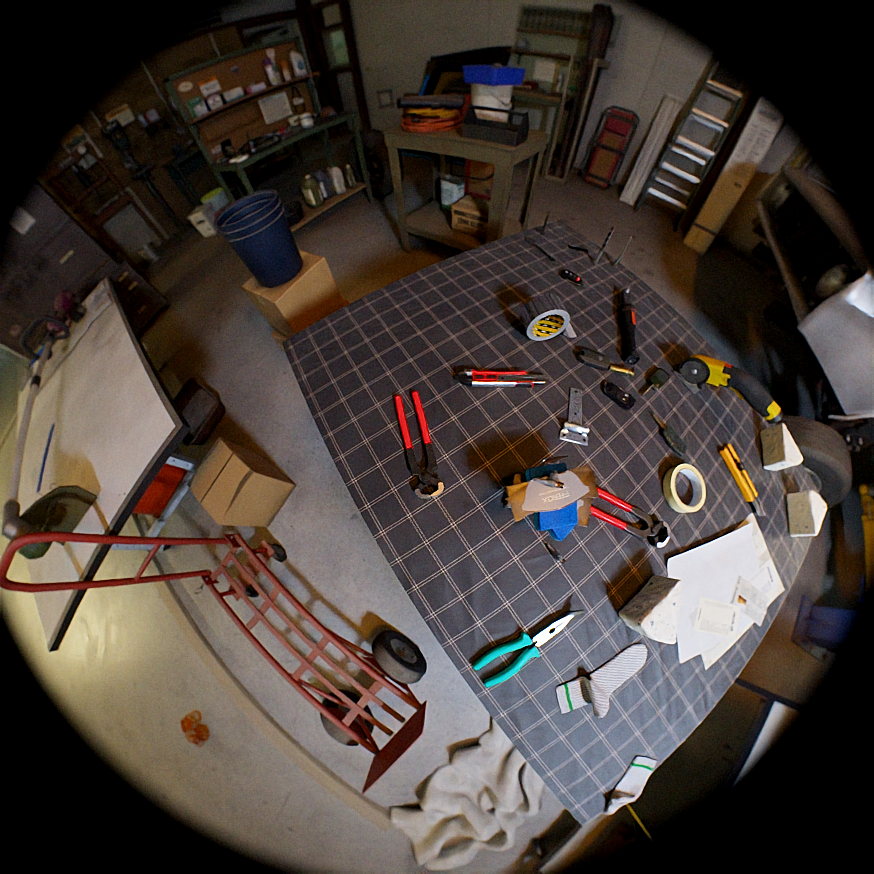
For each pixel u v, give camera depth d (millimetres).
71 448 582
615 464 459
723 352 1464
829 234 563
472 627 376
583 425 492
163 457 560
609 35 1080
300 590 1091
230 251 2219
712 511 405
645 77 1272
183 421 592
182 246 2488
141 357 693
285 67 1095
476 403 521
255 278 987
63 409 657
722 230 1927
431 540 433
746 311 1630
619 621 356
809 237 705
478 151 986
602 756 261
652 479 442
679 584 311
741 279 1807
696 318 1589
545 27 1275
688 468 420
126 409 618
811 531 303
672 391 509
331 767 752
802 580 833
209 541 817
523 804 578
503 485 460
